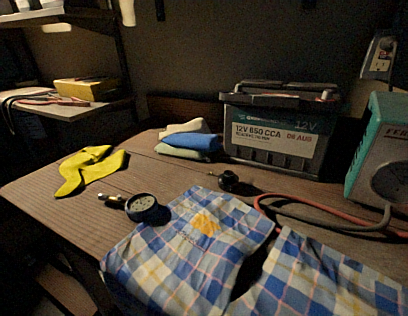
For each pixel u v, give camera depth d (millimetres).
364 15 489
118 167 571
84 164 590
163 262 330
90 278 735
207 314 262
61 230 398
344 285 283
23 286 1192
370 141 353
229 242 330
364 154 367
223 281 283
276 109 467
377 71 484
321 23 533
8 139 2203
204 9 651
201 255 327
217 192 468
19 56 1301
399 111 351
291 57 600
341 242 354
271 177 518
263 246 353
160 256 340
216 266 301
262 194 438
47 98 843
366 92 555
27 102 814
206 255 324
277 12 566
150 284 301
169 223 399
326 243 353
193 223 384
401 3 429
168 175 542
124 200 436
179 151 604
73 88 834
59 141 1600
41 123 1398
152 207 409
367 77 498
